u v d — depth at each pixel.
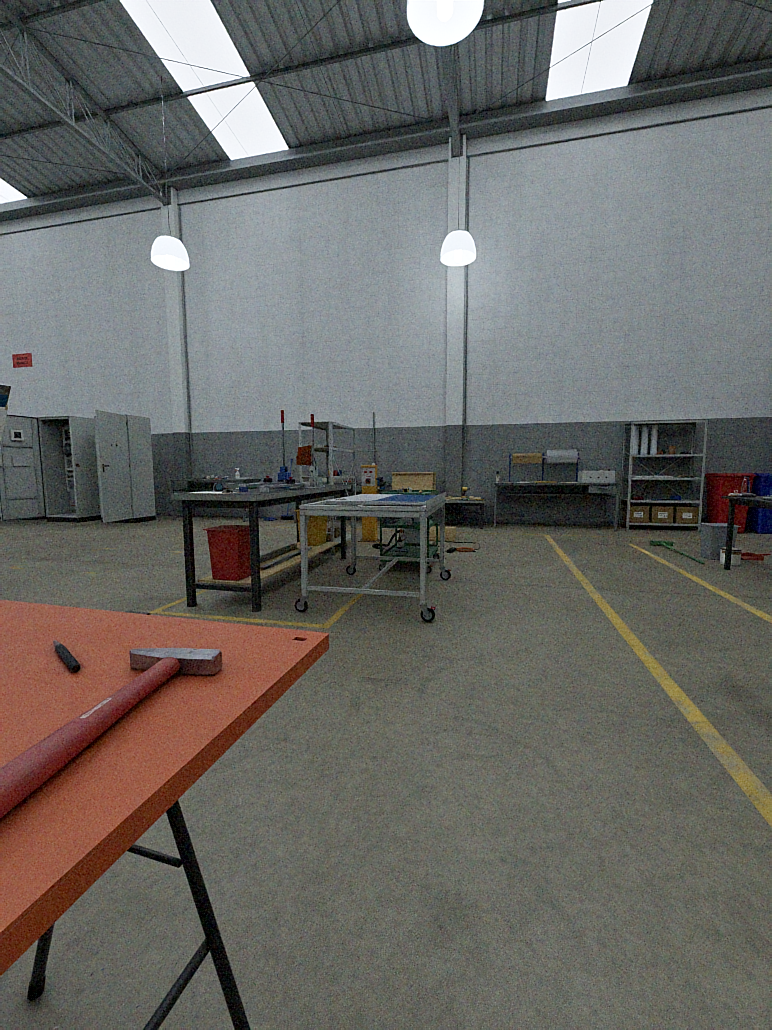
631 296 7.508
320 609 3.256
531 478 8.182
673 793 1.396
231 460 9.591
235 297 9.189
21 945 0.227
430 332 8.342
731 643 2.592
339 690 2.058
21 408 10.783
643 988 0.872
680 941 0.959
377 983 0.883
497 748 1.625
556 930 0.983
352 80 7.072
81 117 7.763
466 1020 0.823
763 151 6.890
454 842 1.216
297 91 7.275
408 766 1.528
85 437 8.942
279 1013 0.835
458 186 7.831
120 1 6.087
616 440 7.785
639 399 7.637
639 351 7.563
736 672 2.223
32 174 9.226
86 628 0.636
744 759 1.558
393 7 6.072
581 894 1.066
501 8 6.044
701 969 0.905
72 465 8.719
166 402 9.823
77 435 8.769
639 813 1.316
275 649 0.559
